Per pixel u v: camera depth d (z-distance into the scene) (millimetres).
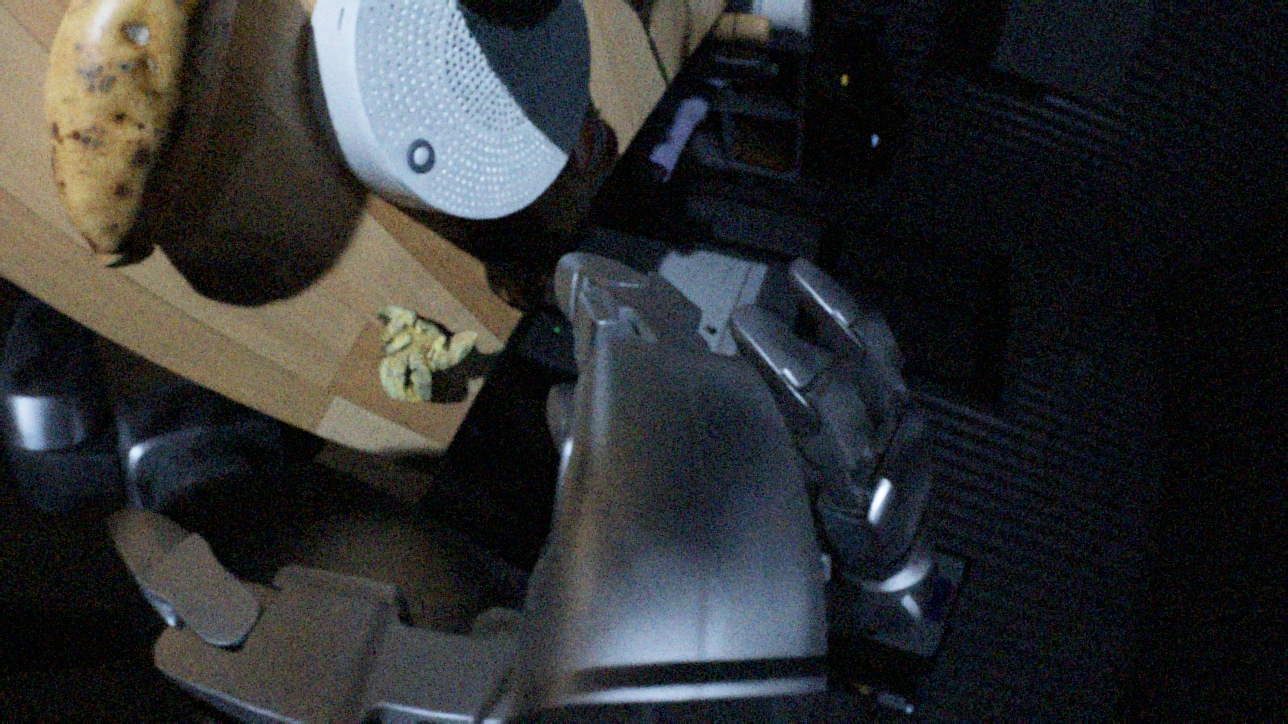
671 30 359
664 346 78
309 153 148
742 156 2129
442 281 237
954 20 1241
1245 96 517
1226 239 940
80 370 201
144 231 83
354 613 53
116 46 52
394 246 202
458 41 146
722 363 75
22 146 55
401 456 246
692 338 90
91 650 518
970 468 1570
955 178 1884
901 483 168
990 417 1614
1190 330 1177
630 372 70
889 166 1740
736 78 452
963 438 1620
